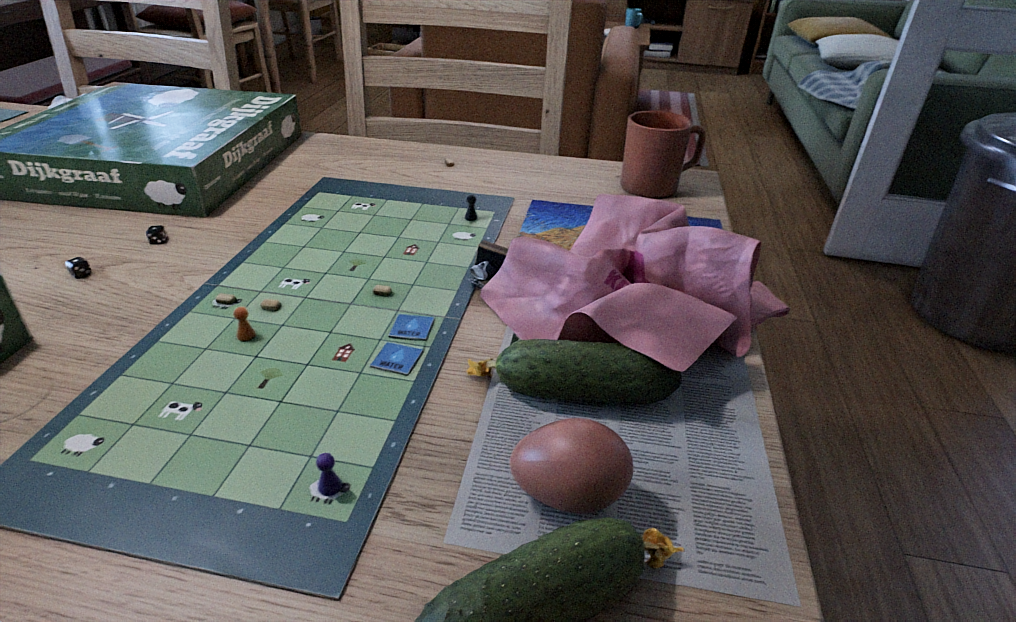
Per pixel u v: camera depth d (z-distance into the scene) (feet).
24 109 3.456
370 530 1.289
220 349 1.753
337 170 2.858
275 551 1.235
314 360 1.724
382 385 1.646
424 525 1.303
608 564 1.099
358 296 1.992
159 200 2.414
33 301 1.936
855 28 10.135
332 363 1.715
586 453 1.231
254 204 2.542
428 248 2.262
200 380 1.644
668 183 2.651
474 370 1.681
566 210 2.544
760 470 1.448
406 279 2.084
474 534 1.287
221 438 1.478
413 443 1.491
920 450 4.854
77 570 1.199
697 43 14.128
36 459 1.411
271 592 1.173
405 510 1.332
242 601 1.157
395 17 3.670
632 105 6.730
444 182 2.777
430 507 1.340
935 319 6.198
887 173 6.719
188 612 1.137
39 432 1.478
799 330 6.135
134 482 1.365
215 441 1.469
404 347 1.769
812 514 4.330
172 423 1.513
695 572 1.229
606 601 1.092
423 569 1.220
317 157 2.983
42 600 1.148
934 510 4.385
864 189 6.866
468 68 3.739
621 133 6.820
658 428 1.552
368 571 1.213
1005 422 5.137
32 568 1.200
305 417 1.542
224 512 1.307
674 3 14.854
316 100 11.970
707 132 11.006
